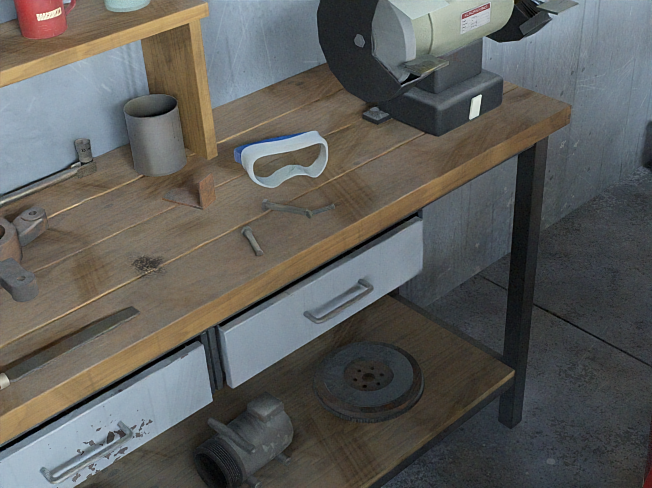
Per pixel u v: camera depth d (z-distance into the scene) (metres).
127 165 1.745
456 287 2.879
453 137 1.772
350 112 1.884
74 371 1.266
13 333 1.341
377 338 2.374
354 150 1.748
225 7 1.858
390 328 2.405
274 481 1.996
